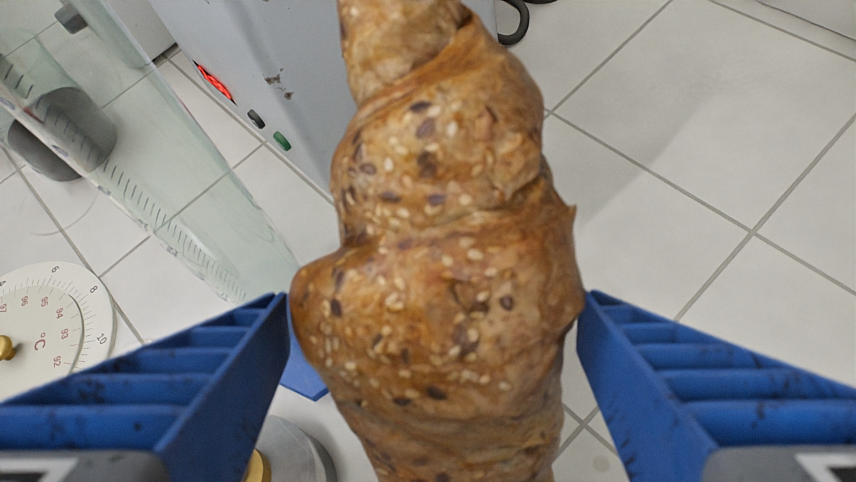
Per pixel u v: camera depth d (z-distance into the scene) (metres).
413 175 0.114
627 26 0.460
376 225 0.121
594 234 0.378
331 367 0.124
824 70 0.407
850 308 0.328
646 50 0.445
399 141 0.113
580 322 0.143
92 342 0.403
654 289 0.354
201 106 0.503
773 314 0.334
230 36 0.313
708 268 0.354
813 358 0.319
